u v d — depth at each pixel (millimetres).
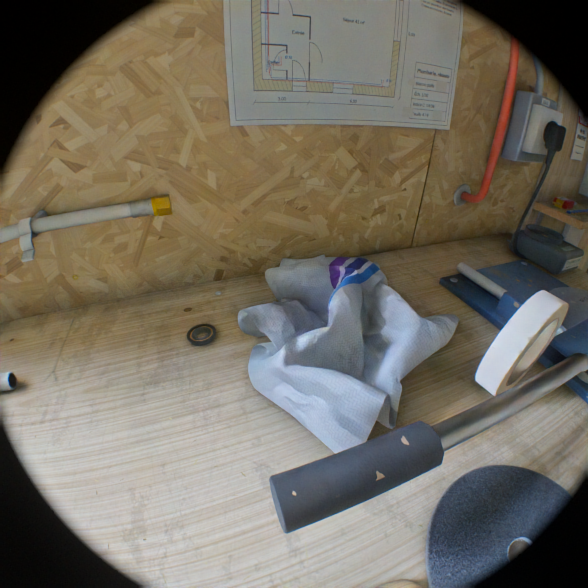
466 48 389
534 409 267
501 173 559
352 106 385
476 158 514
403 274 484
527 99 426
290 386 242
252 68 318
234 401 276
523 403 196
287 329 298
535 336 221
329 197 451
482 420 182
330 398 220
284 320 302
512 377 280
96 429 242
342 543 181
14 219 300
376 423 260
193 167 358
